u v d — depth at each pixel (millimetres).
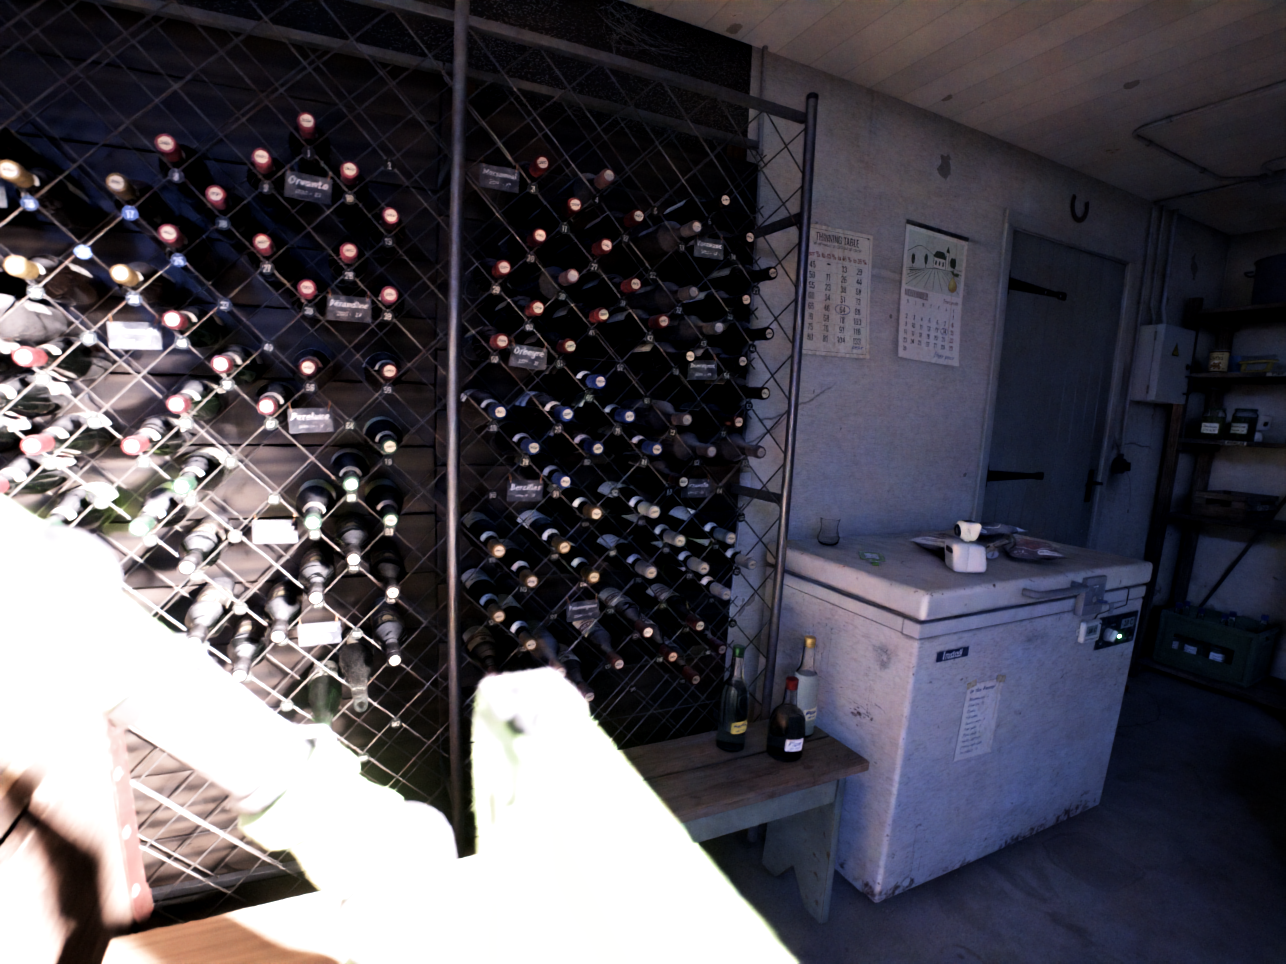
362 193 1164
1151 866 1696
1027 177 2258
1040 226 2306
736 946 123
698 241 1426
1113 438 2769
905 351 2117
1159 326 2636
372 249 1266
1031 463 2535
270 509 1373
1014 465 2489
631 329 1444
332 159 1303
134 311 1205
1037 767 1719
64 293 1013
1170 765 2240
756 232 1703
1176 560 3234
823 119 1847
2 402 961
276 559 1395
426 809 486
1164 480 2923
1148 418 2876
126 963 587
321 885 401
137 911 891
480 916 685
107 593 357
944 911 1537
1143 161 2236
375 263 1345
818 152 1859
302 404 1365
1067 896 1585
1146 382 2696
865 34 1620
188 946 614
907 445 2211
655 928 128
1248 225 2794
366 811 419
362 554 1253
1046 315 2429
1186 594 3171
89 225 1111
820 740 1531
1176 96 1777
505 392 1548
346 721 1519
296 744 404
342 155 1310
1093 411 2668
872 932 1470
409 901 413
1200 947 1410
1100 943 1428
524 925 234
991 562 1704
